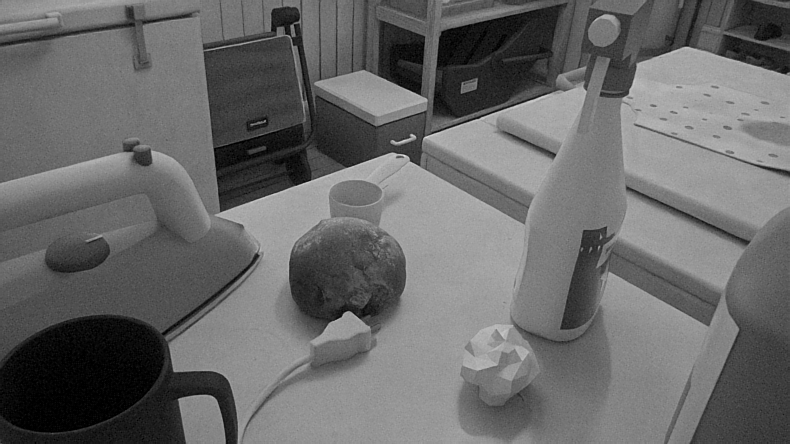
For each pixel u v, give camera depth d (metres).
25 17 1.422
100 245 0.470
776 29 3.744
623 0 0.420
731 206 0.687
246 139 2.228
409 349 0.516
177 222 0.503
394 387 0.482
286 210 0.679
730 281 0.342
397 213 0.685
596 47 0.409
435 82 2.798
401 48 2.931
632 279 0.671
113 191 0.453
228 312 0.542
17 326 0.418
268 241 0.630
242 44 2.152
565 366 0.509
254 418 0.452
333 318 0.527
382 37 2.986
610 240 0.490
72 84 1.550
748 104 0.931
